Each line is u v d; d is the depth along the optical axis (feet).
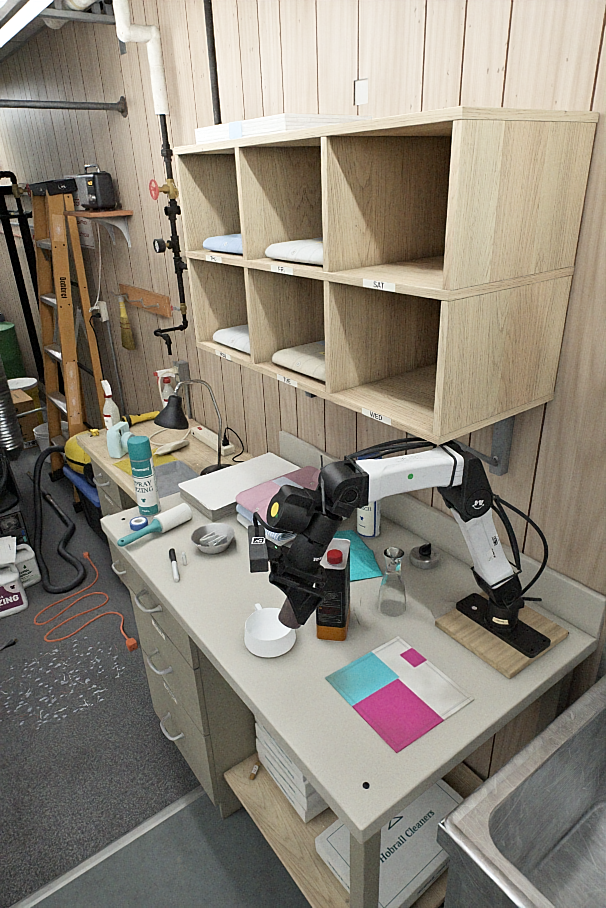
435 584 4.667
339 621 4.054
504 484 4.424
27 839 5.855
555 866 3.617
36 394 15.712
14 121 11.983
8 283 17.110
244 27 5.339
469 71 3.705
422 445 3.418
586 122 3.122
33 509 11.874
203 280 5.231
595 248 3.391
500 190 2.898
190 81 6.311
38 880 5.504
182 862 5.599
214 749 5.516
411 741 3.374
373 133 3.257
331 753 3.338
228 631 4.273
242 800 5.448
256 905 5.243
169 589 4.742
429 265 3.738
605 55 3.069
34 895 5.380
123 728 7.006
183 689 5.500
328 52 4.609
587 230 3.398
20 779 6.453
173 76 6.559
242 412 7.534
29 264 11.411
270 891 5.342
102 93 8.192
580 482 3.902
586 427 3.755
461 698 3.635
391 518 5.532
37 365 13.576
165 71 6.667
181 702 5.710
